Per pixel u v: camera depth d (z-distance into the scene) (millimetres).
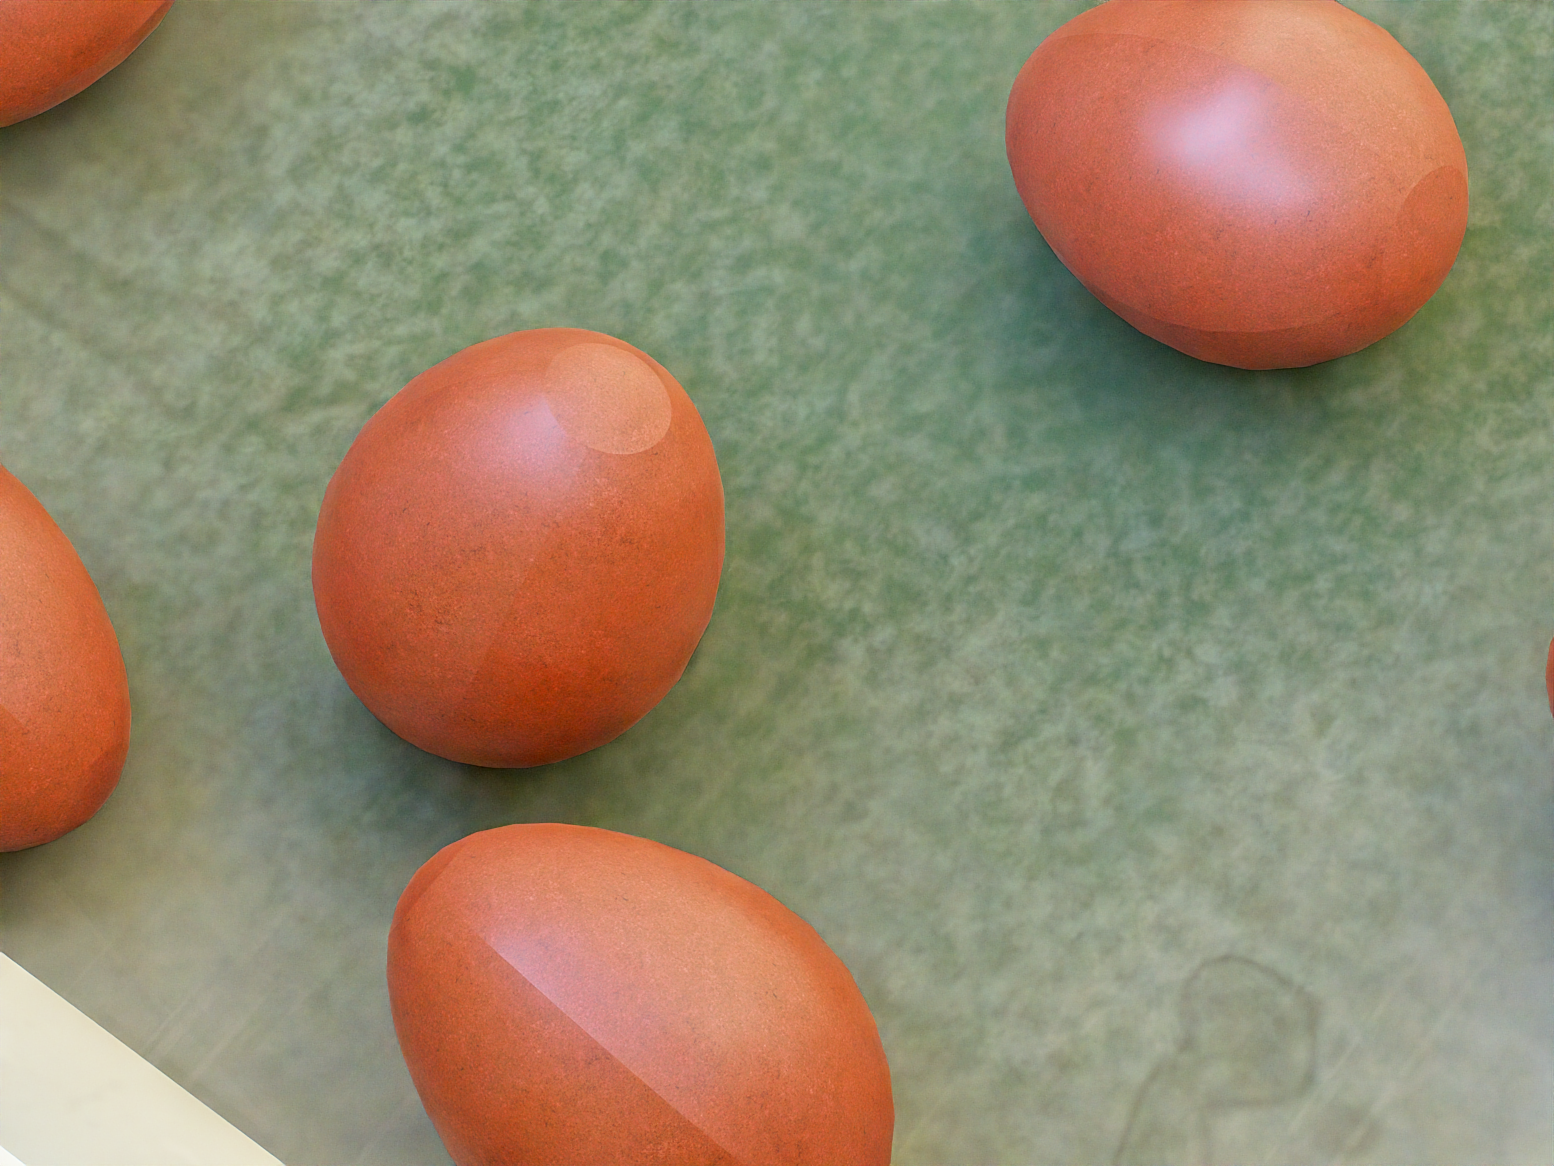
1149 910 644
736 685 660
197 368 686
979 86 712
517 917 578
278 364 686
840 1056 581
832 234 699
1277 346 654
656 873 585
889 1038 634
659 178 703
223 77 712
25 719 609
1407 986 639
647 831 649
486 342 614
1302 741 658
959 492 676
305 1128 626
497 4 719
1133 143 647
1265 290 645
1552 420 684
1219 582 670
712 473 612
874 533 673
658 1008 571
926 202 702
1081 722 659
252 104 710
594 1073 570
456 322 690
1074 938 642
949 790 653
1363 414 684
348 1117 627
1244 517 675
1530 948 642
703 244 697
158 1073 270
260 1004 635
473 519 597
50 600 615
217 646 663
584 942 575
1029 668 662
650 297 692
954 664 663
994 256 697
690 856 596
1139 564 671
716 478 615
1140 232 649
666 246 697
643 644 610
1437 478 679
